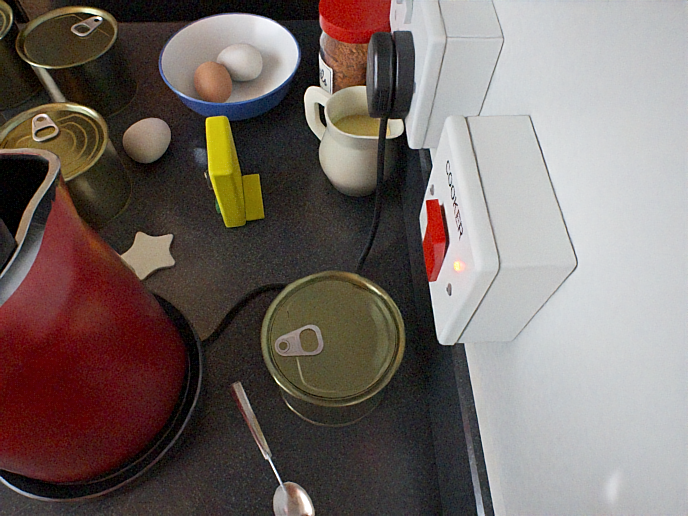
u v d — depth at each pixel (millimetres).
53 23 565
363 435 414
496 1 280
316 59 656
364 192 525
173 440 389
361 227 521
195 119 597
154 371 346
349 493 391
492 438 307
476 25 273
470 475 307
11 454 287
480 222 205
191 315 467
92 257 276
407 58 305
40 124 483
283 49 606
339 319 384
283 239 512
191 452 405
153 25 688
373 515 384
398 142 552
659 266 150
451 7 281
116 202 512
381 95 315
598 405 186
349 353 370
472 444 311
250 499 388
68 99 564
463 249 213
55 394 266
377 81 311
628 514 169
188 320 441
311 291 396
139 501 387
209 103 526
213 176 445
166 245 500
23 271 227
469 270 205
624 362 169
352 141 463
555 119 214
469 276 206
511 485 277
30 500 386
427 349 426
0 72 567
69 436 298
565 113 205
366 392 353
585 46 189
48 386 259
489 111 296
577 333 200
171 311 448
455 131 231
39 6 782
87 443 317
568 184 204
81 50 542
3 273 217
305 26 691
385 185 550
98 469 357
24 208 322
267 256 501
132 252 495
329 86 563
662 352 150
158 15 803
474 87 295
